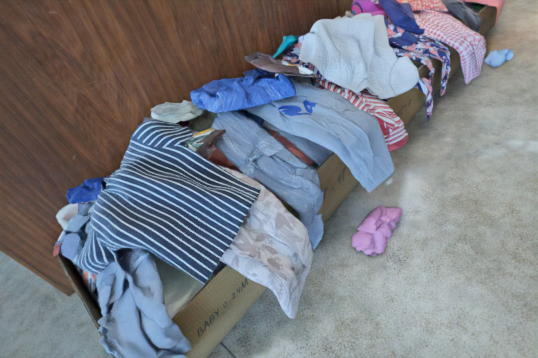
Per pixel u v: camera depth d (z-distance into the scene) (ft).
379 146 2.791
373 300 2.497
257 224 2.388
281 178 2.613
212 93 2.926
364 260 2.770
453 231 2.761
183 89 3.464
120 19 2.807
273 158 2.686
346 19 3.637
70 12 2.536
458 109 3.972
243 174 2.585
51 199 2.869
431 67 3.757
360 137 2.625
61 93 2.666
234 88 2.890
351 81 3.282
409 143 3.736
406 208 3.064
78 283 2.661
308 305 2.599
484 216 2.793
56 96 2.647
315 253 2.947
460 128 3.706
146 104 3.221
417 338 2.227
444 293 2.402
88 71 2.757
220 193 2.314
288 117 2.773
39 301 3.364
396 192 3.241
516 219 2.697
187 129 2.599
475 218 2.800
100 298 2.137
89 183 2.579
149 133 2.507
